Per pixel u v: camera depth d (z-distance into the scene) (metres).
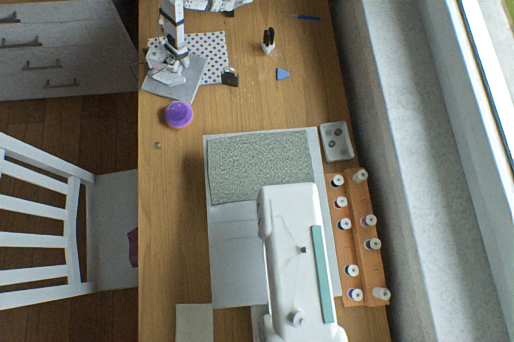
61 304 1.485
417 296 0.708
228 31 1.027
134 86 1.691
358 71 0.963
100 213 1.153
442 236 0.669
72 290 0.955
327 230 0.781
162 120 0.939
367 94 0.914
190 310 0.802
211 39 1.015
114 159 1.681
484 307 0.633
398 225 0.795
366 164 0.961
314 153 0.833
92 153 1.686
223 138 0.836
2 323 1.457
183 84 0.957
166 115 0.905
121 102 1.770
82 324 1.465
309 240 0.572
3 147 0.788
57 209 0.985
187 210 0.870
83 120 1.735
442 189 0.697
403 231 0.748
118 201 1.167
